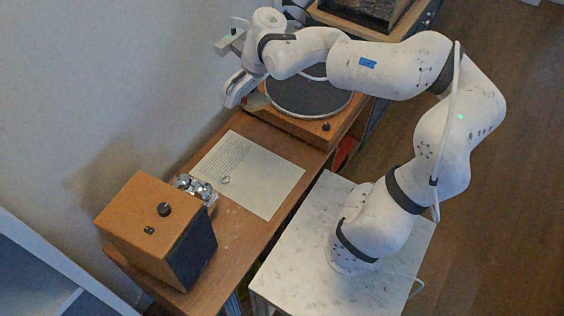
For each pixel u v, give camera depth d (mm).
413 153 1962
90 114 819
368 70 573
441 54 565
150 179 835
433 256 1641
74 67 733
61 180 836
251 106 929
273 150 1195
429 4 1592
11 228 396
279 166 1159
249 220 1053
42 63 675
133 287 1351
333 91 1214
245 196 1096
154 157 1092
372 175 1880
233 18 833
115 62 812
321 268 1004
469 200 1804
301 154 1187
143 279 956
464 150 509
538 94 2218
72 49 712
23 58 643
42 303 539
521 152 1972
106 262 1133
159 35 886
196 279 936
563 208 1785
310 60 755
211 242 930
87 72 763
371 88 585
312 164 1165
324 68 1277
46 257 459
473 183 1859
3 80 632
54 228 886
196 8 952
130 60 845
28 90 676
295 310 942
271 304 980
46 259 460
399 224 633
